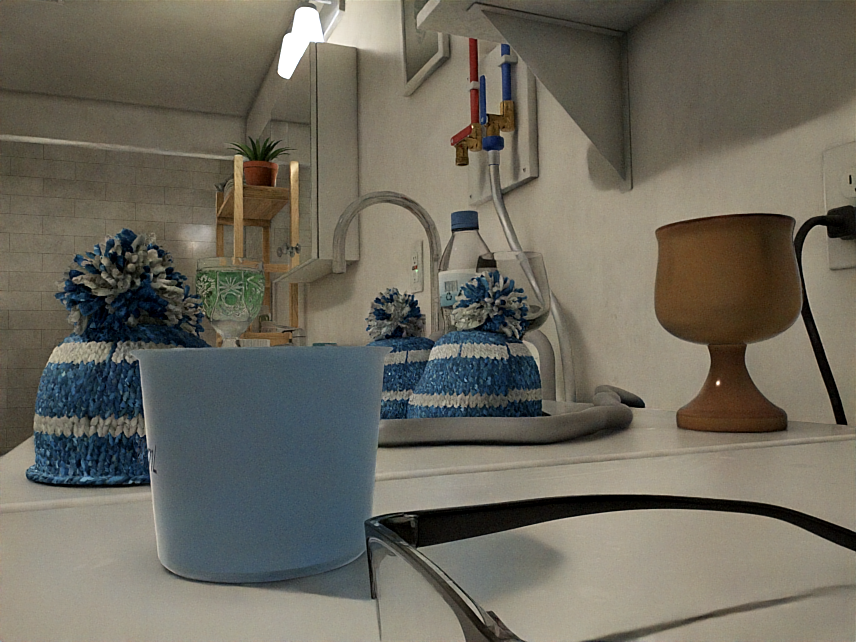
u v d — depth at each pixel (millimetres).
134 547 209
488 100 1290
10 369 3618
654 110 905
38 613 154
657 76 901
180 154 3330
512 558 190
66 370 329
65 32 3065
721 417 490
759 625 140
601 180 1007
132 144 3915
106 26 3018
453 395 505
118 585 173
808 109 699
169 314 355
